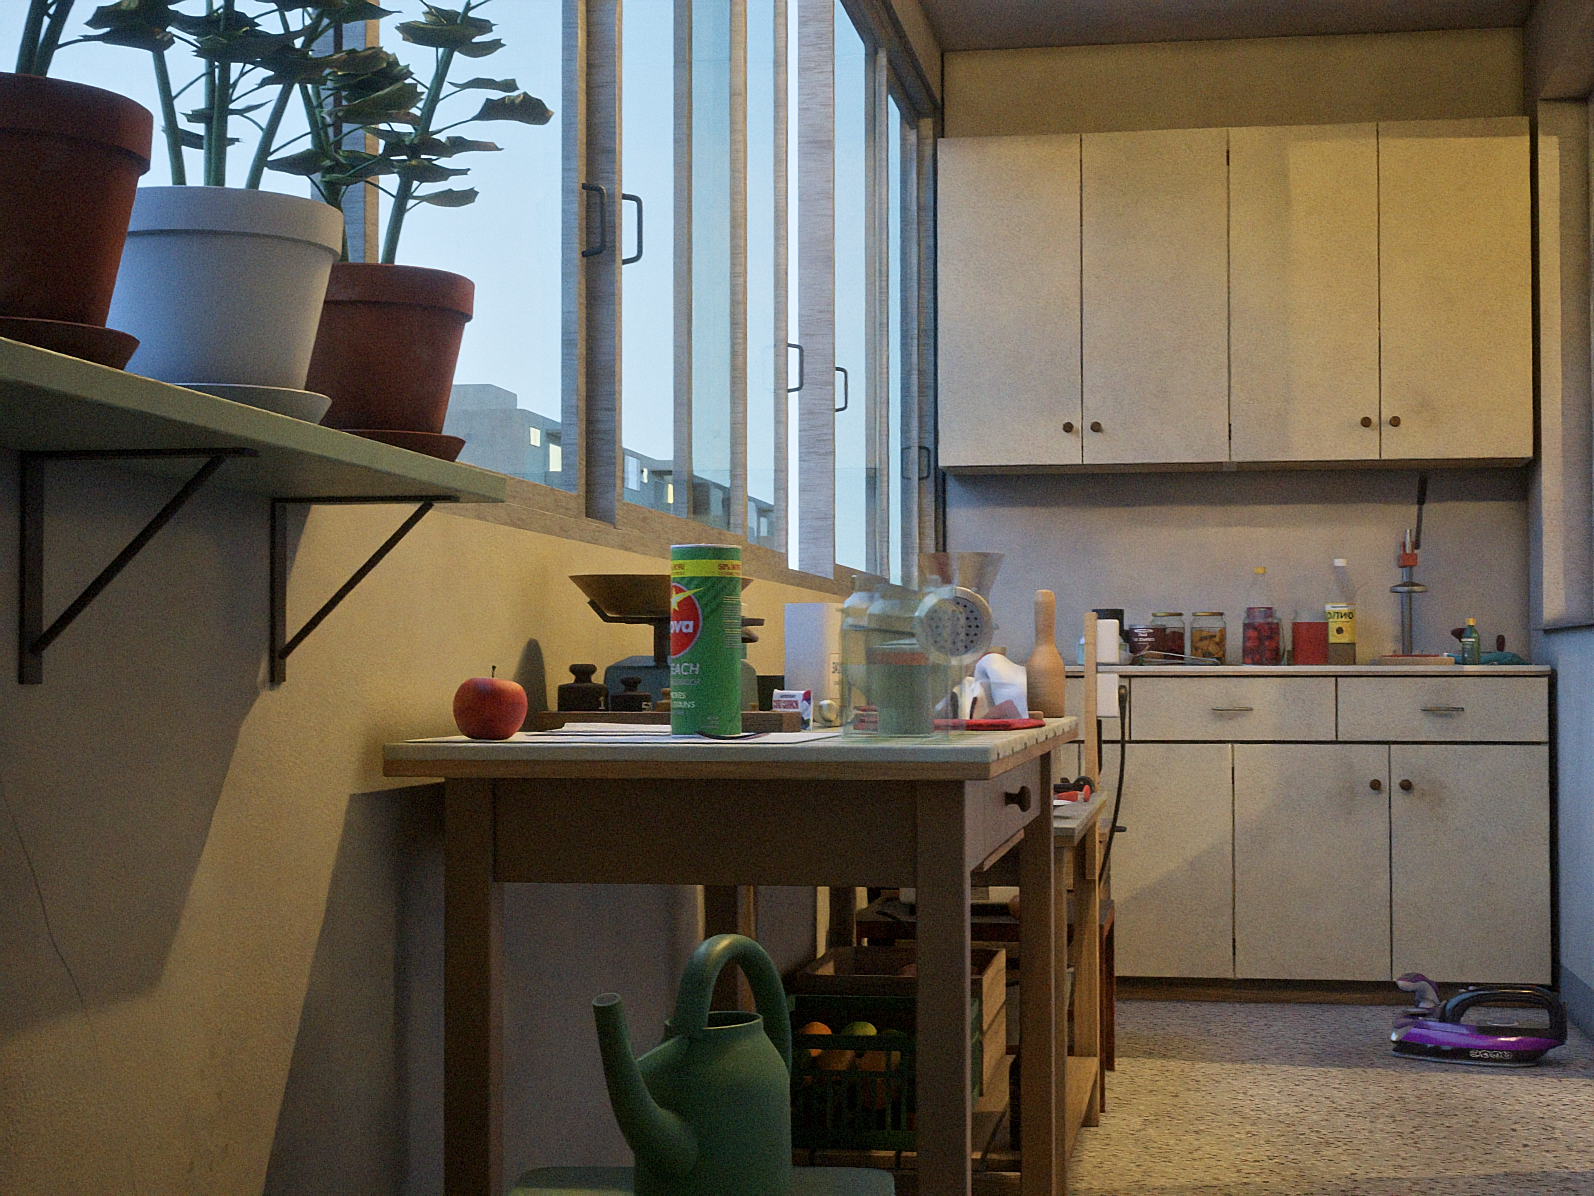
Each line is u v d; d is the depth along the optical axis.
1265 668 6.210
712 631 2.253
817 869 2.195
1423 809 6.152
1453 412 6.404
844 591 5.188
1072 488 6.860
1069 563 6.855
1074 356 6.571
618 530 3.208
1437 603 6.687
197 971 1.819
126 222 1.345
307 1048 2.039
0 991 1.523
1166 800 6.258
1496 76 6.705
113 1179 1.677
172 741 1.777
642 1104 1.741
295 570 2.019
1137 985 6.305
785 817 2.201
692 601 2.255
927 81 6.645
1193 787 6.248
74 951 1.622
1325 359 6.462
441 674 2.400
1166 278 6.538
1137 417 6.539
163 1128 1.758
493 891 2.242
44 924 1.581
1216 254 6.518
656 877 2.219
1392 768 6.168
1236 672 6.224
